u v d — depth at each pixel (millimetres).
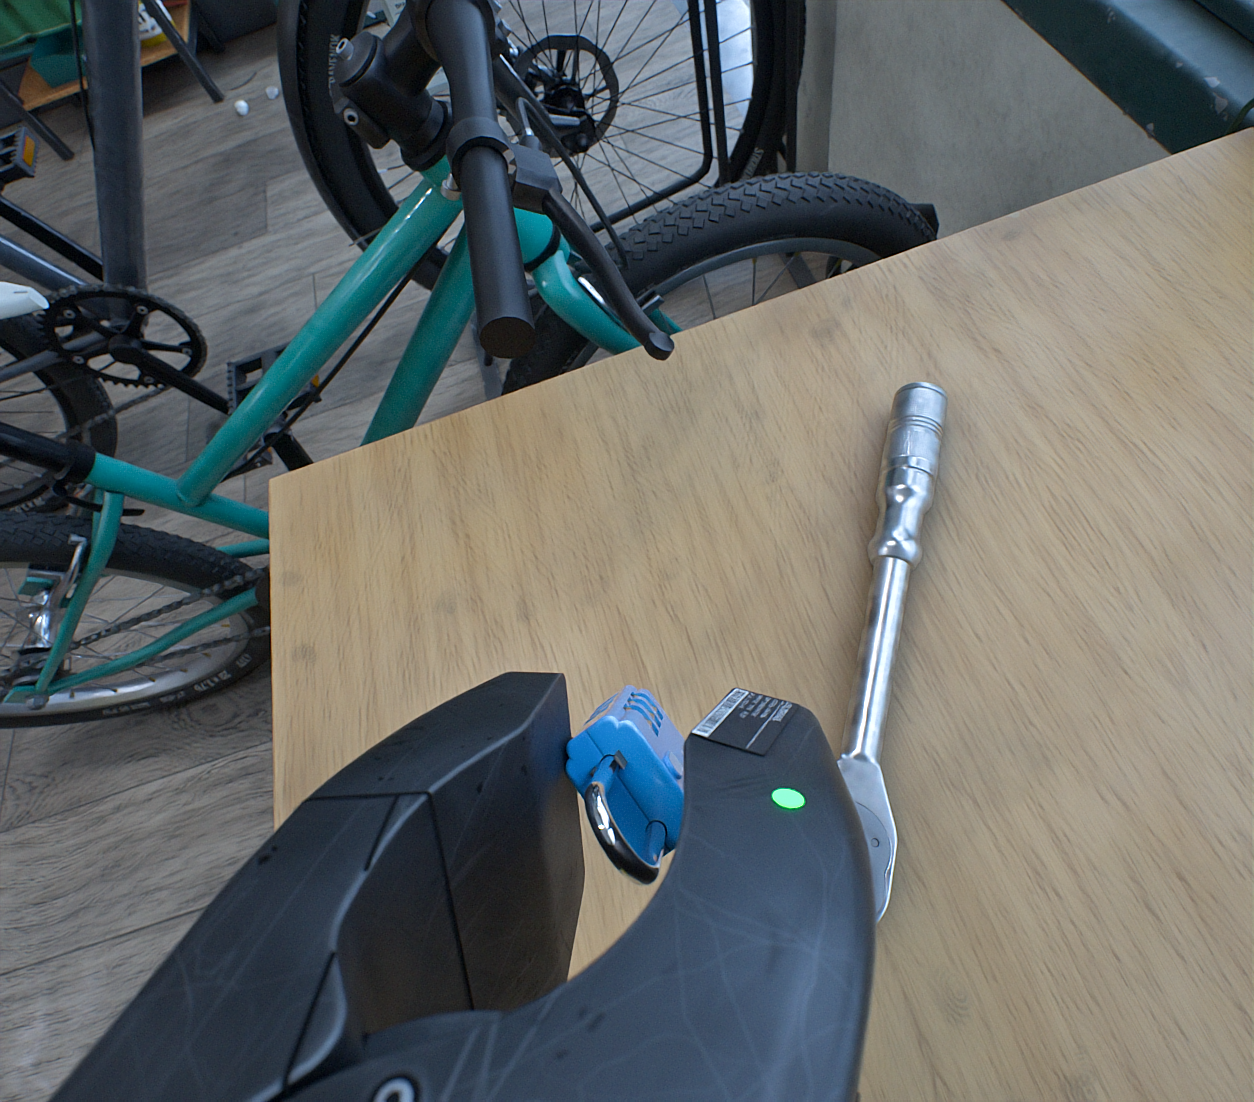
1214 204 392
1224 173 400
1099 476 335
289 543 414
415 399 608
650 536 369
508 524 389
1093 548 321
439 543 393
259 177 1608
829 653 323
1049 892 266
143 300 920
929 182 791
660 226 541
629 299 309
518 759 115
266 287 1422
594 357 1166
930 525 341
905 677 312
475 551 386
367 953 83
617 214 1107
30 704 761
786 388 394
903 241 612
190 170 1680
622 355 428
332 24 734
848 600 332
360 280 498
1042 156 601
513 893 120
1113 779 279
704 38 1503
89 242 1625
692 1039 64
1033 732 292
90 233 1642
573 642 350
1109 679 295
